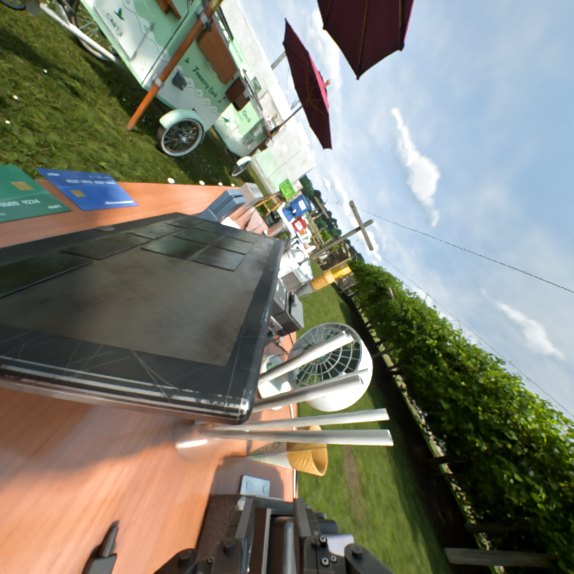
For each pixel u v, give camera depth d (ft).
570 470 5.456
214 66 4.430
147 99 4.086
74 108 3.318
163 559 0.409
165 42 3.523
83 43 4.179
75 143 3.028
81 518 0.344
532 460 5.635
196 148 7.913
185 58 3.937
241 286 0.429
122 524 0.385
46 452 0.348
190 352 0.247
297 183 39.039
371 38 4.034
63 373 0.185
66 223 0.568
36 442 0.343
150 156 4.659
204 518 0.519
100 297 0.284
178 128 5.134
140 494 0.433
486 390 7.673
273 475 0.809
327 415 0.506
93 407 0.438
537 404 6.425
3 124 2.185
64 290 0.276
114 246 0.421
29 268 0.289
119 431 0.457
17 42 2.850
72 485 0.355
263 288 0.449
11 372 0.175
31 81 2.799
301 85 10.486
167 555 0.418
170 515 0.460
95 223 0.650
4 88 2.405
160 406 0.196
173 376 0.214
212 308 0.336
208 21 3.420
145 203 0.912
